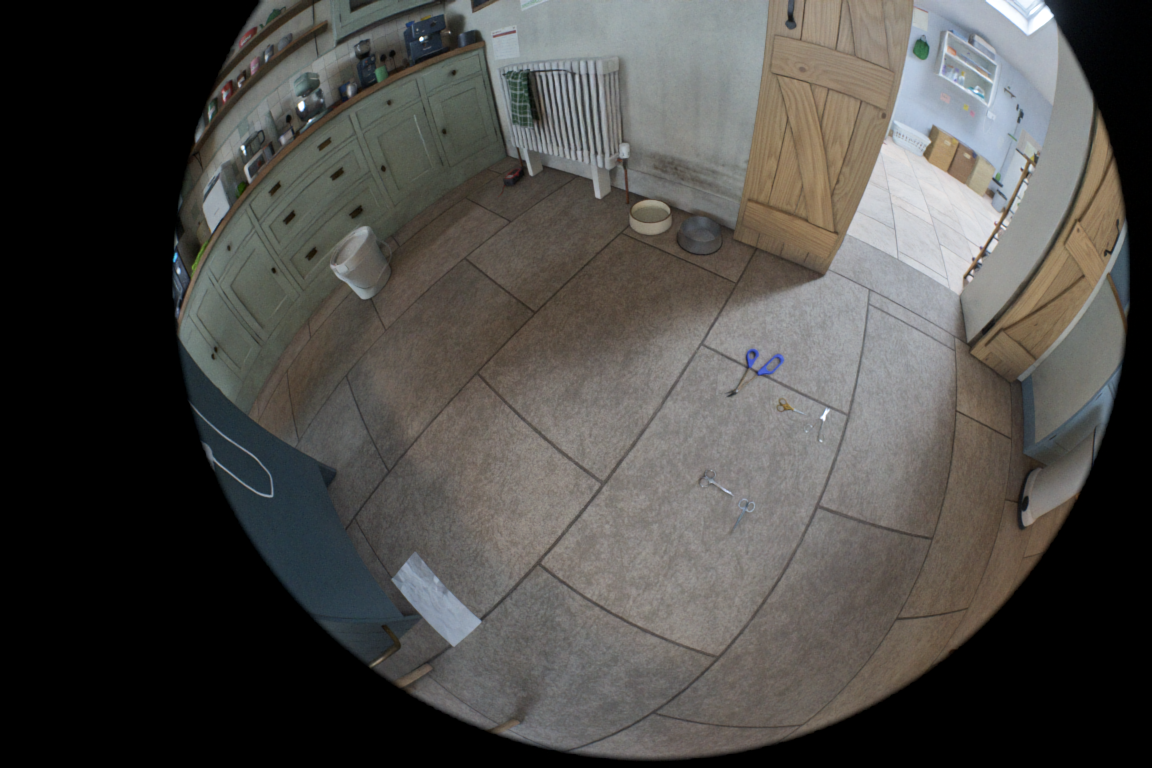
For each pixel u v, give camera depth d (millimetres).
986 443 527
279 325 745
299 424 558
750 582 464
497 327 1011
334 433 609
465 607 342
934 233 1421
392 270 1223
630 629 379
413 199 1492
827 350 930
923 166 2265
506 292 1124
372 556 341
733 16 744
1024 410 510
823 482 634
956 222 1551
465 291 1126
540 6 1032
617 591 464
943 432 637
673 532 584
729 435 763
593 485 671
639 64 1063
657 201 1416
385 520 464
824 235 1024
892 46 481
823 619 322
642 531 587
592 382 882
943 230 1455
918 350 885
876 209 1550
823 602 367
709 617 400
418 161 1419
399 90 1067
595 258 1245
